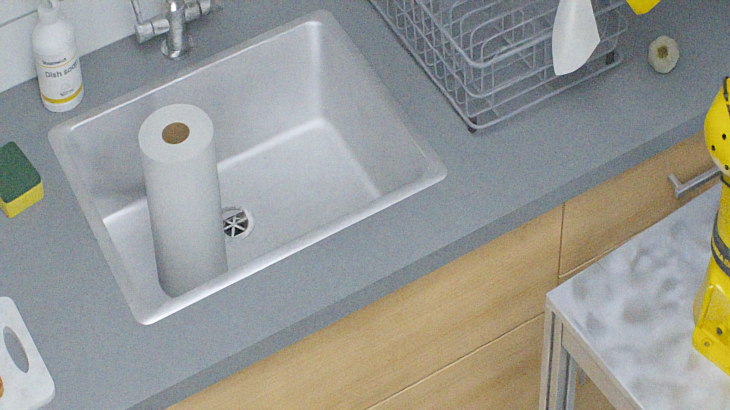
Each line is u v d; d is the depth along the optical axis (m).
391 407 2.202
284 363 2.027
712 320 2.034
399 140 2.228
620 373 2.023
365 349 2.103
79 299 2.003
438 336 2.175
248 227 2.333
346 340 2.071
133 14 2.351
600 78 2.266
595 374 2.073
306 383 2.072
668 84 2.254
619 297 2.113
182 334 1.958
